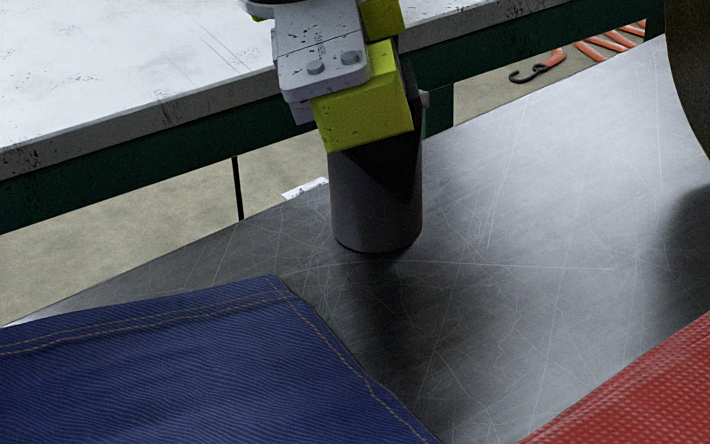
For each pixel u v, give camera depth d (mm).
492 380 421
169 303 455
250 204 2106
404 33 597
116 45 587
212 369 424
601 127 558
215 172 2193
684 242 484
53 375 419
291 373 423
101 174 545
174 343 435
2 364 425
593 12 663
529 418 406
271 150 2249
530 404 411
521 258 478
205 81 554
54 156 526
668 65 605
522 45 646
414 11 608
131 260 1982
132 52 580
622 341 436
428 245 487
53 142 522
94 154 539
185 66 567
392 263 478
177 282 472
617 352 431
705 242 483
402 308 455
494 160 538
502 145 548
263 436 395
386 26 411
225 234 497
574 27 661
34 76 563
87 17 613
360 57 367
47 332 439
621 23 679
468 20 615
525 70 2474
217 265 480
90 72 565
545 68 2463
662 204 506
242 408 407
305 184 2148
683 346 425
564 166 532
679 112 567
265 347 434
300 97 365
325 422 401
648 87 587
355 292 464
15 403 409
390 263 478
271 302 456
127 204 2117
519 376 423
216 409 406
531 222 498
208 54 576
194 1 625
